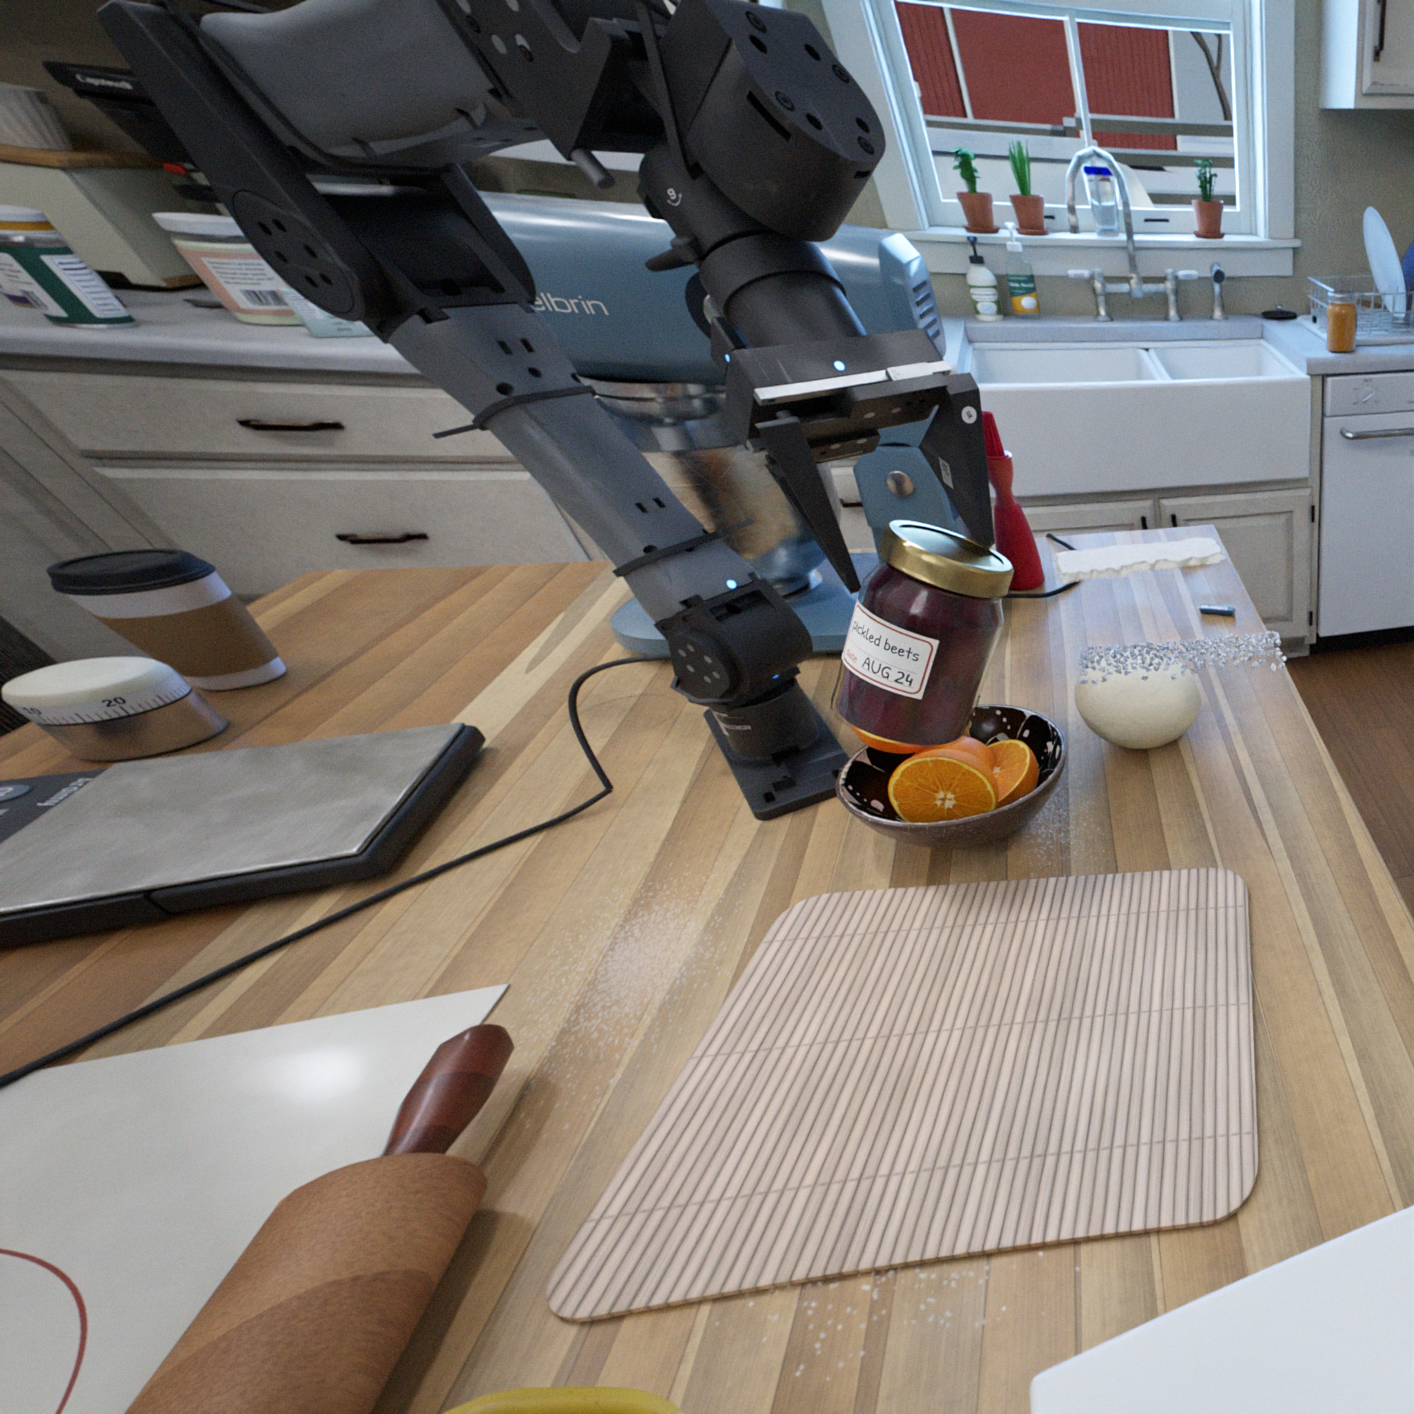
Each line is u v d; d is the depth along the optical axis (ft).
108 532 5.819
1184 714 2.403
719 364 1.724
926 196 7.573
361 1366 1.205
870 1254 1.362
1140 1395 0.622
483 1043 1.552
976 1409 1.224
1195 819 2.225
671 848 2.119
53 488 5.663
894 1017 1.702
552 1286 1.350
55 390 5.400
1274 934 1.902
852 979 1.777
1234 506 7.378
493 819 2.203
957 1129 1.516
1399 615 8.526
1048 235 7.663
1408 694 8.271
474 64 1.433
